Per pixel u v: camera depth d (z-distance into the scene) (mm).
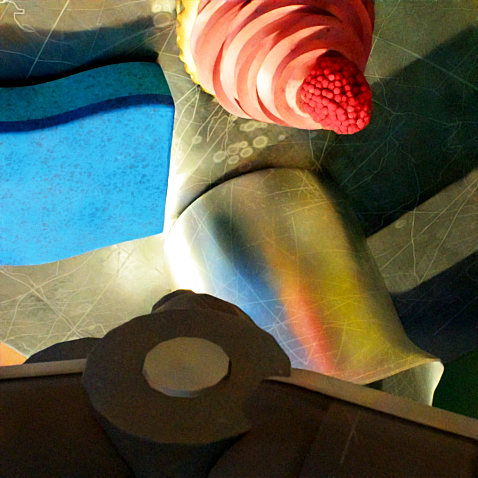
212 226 317
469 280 441
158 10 262
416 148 348
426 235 397
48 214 278
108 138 260
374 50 301
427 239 400
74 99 258
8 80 264
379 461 51
